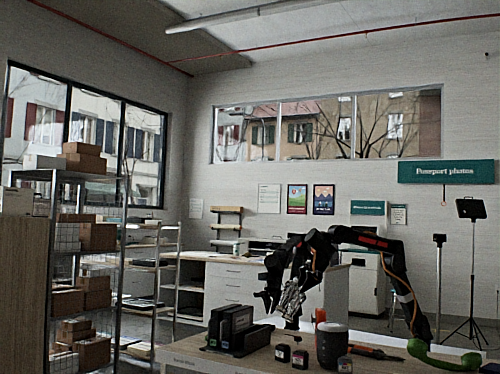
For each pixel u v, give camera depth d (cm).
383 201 721.3
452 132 688.5
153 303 405.4
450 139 689.1
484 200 660.6
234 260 535.6
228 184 865.1
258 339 151.5
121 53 772.6
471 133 675.9
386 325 636.2
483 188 662.5
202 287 575.2
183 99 919.8
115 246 390.6
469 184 671.8
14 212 317.6
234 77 877.9
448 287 673.8
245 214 842.8
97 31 707.5
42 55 639.0
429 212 694.8
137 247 714.6
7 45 590.4
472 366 132.8
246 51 803.6
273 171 823.0
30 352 314.7
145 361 404.2
